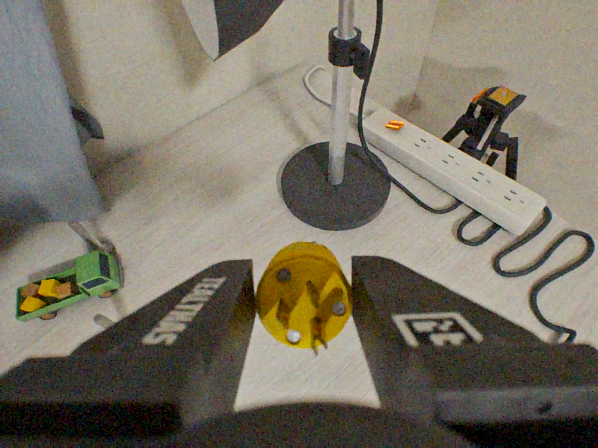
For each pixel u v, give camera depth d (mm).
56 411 52
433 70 904
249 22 185
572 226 396
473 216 403
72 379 56
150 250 409
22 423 52
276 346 340
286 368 328
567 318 338
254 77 576
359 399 310
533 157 828
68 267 402
